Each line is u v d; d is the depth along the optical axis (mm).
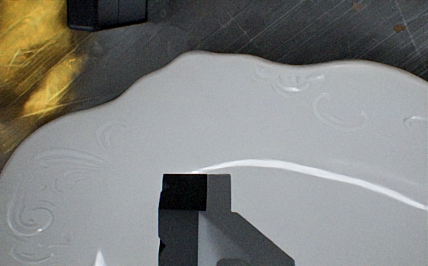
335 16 318
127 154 330
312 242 331
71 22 287
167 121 317
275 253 134
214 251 145
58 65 354
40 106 360
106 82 350
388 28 313
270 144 321
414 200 314
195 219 149
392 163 307
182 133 322
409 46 313
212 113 314
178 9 334
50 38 352
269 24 325
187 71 298
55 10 349
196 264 154
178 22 335
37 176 327
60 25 350
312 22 321
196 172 336
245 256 133
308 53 324
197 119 317
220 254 142
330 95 292
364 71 279
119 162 333
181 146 328
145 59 343
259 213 334
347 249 327
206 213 147
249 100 305
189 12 333
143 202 346
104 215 348
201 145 327
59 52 352
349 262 328
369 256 325
